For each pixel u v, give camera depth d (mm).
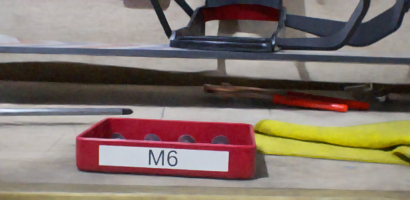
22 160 387
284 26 778
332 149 450
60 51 610
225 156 351
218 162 352
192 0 925
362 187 349
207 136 439
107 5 920
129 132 443
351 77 956
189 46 654
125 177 353
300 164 404
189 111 648
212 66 943
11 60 927
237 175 352
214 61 941
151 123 441
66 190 320
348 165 407
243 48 639
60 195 319
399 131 454
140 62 936
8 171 357
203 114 629
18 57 927
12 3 913
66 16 920
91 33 926
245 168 351
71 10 919
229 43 642
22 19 918
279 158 421
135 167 357
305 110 692
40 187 324
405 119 645
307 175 374
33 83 896
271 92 760
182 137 414
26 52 605
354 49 948
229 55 629
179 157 353
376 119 637
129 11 923
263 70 947
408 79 960
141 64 937
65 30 923
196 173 354
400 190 346
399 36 948
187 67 941
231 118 607
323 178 367
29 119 555
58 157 400
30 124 528
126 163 356
